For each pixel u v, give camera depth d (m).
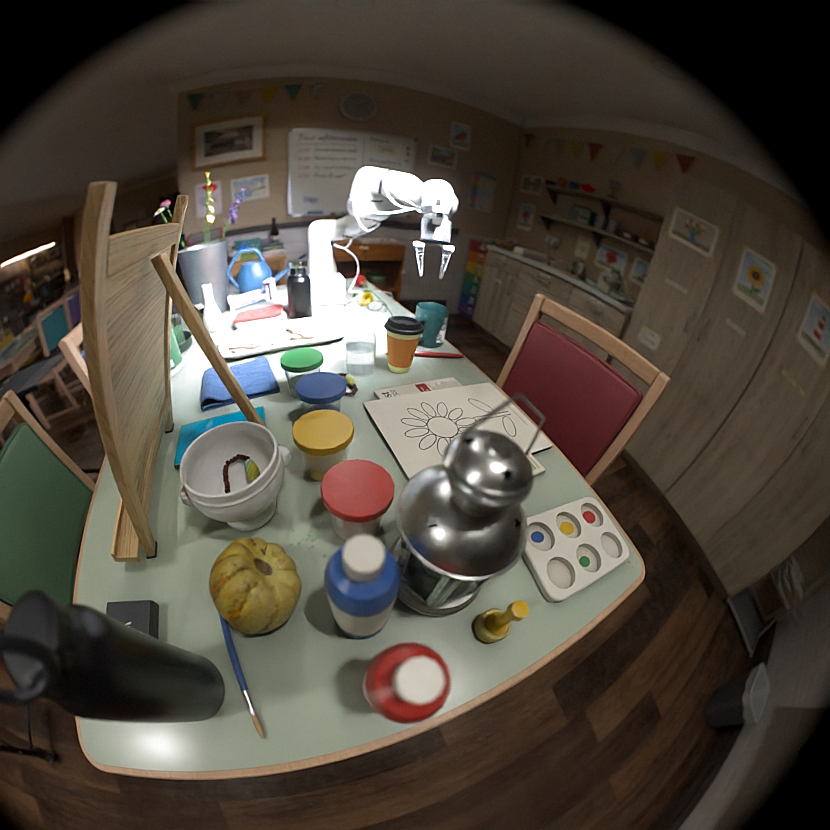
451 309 3.034
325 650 0.276
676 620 0.902
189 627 0.270
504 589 0.330
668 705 0.635
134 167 1.831
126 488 0.229
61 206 1.599
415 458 0.450
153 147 1.466
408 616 0.306
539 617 0.305
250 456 0.381
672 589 1.017
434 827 0.484
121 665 0.107
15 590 0.227
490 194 2.035
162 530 0.346
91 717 0.078
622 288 1.317
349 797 0.561
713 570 1.005
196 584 0.305
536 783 0.558
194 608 0.286
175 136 1.424
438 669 0.140
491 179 1.899
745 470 0.762
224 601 0.230
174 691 0.150
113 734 0.160
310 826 0.472
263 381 0.566
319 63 0.691
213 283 0.776
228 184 1.415
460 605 0.296
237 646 0.267
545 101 0.815
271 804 0.510
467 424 0.514
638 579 0.332
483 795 0.555
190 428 0.468
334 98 1.051
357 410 0.533
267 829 0.439
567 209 1.541
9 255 1.263
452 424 0.510
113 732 0.162
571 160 1.261
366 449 0.469
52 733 0.383
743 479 0.779
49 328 1.182
